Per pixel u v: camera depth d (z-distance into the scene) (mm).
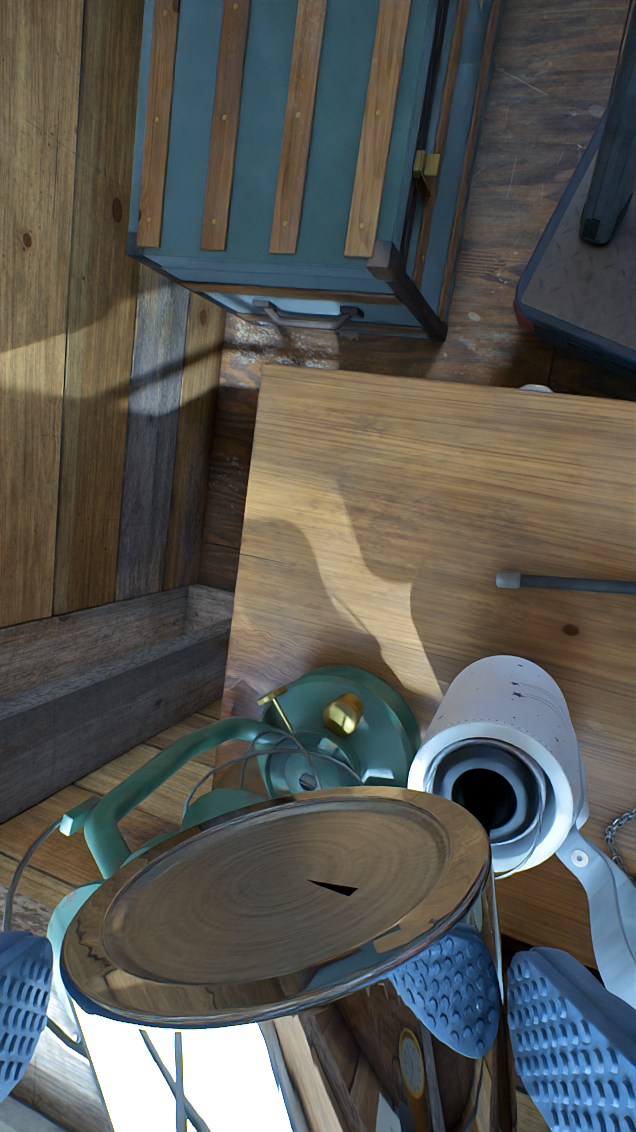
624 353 981
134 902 148
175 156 936
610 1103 85
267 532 507
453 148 1020
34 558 1042
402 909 122
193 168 929
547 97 1127
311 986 100
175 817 831
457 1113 111
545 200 1154
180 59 910
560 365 1188
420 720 486
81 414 1069
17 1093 432
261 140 886
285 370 480
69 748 845
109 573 1227
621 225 955
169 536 1391
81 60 922
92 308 1041
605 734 439
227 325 1416
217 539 1512
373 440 465
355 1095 101
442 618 467
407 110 813
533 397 421
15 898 456
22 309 917
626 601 421
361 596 487
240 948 120
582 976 110
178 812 843
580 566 428
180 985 108
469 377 1249
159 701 1031
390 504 468
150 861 164
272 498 501
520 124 1149
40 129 882
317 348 1350
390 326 1179
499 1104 122
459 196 1102
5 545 981
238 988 104
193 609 1514
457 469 446
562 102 1120
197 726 1104
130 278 1107
